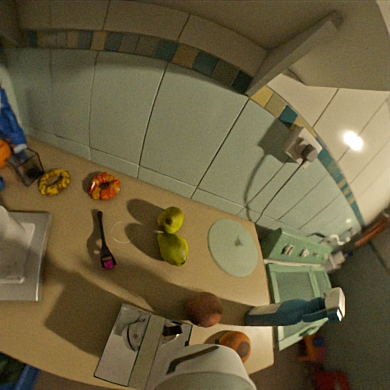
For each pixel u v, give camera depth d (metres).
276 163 0.337
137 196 0.370
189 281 0.265
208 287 0.269
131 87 0.232
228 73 0.204
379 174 0.249
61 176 0.267
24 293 0.078
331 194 0.381
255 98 0.233
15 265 0.086
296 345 0.675
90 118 0.278
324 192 0.380
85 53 0.149
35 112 0.225
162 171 0.396
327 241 0.659
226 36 0.145
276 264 0.453
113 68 0.193
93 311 0.140
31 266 0.111
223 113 0.269
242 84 0.217
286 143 0.281
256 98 0.232
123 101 0.255
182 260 0.241
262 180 0.384
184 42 0.162
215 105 0.258
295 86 0.189
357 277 0.719
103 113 0.273
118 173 0.397
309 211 0.459
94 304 0.150
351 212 0.436
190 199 0.457
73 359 0.065
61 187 0.248
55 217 0.210
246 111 0.258
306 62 0.109
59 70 0.159
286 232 0.444
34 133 0.282
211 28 0.135
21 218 0.141
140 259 0.256
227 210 0.490
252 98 0.234
